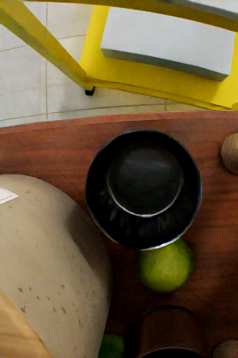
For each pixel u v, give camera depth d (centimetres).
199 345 24.1
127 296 31.8
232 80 90.7
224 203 29.5
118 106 117.2
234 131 28.2
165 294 31.4
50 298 15.4
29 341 11.7
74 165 30.3
